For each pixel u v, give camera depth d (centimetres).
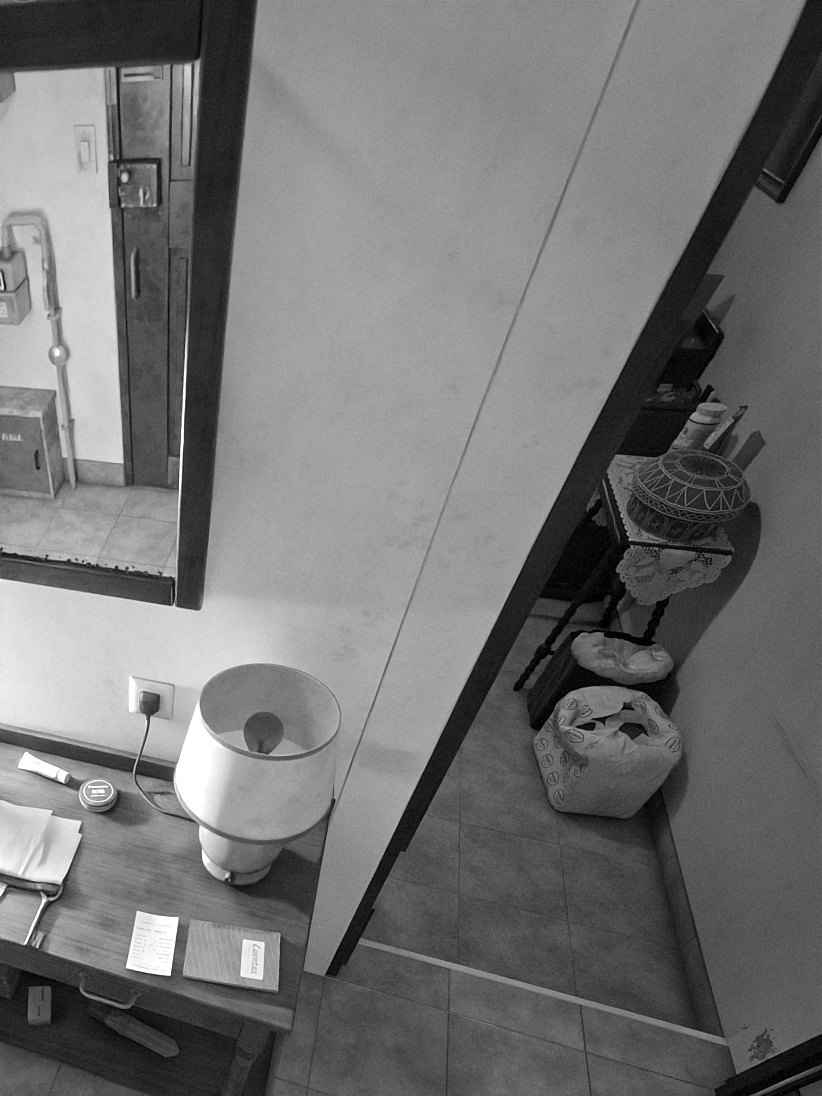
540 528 84.9
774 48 55.4
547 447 78.6
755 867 175.9
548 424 77.1
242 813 98.8
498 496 83.8
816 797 162.9
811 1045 131.0
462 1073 157.9
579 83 59.9
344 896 149.8
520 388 75.6
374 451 85.0
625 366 72.0
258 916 117.2
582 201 64.5
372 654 105.3
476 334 73.6
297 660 110.9
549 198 65.0
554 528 84.8
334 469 88.1
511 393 76.2
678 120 59.6
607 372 72.3
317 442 86.6
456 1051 161.3
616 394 73.8
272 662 112.9
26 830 130.6
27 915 119.6
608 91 59.7
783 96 57.3
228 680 106.0
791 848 166.2
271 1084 163.3
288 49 64.1
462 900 209.1
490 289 70.7
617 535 219.6
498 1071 157.8
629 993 187.4
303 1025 167.3
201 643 115.1
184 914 118.2
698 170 61.1
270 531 97.0
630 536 218.0
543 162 63.6
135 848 128.1
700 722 213.8
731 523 226.0
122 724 135.6
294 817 99.1
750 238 267.0
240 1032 118.2
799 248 232.4
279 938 113.1
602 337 70.5
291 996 107.5
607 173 62.9
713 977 180.7
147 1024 167.8
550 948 197.2
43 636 126.3
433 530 89.3
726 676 207.2
